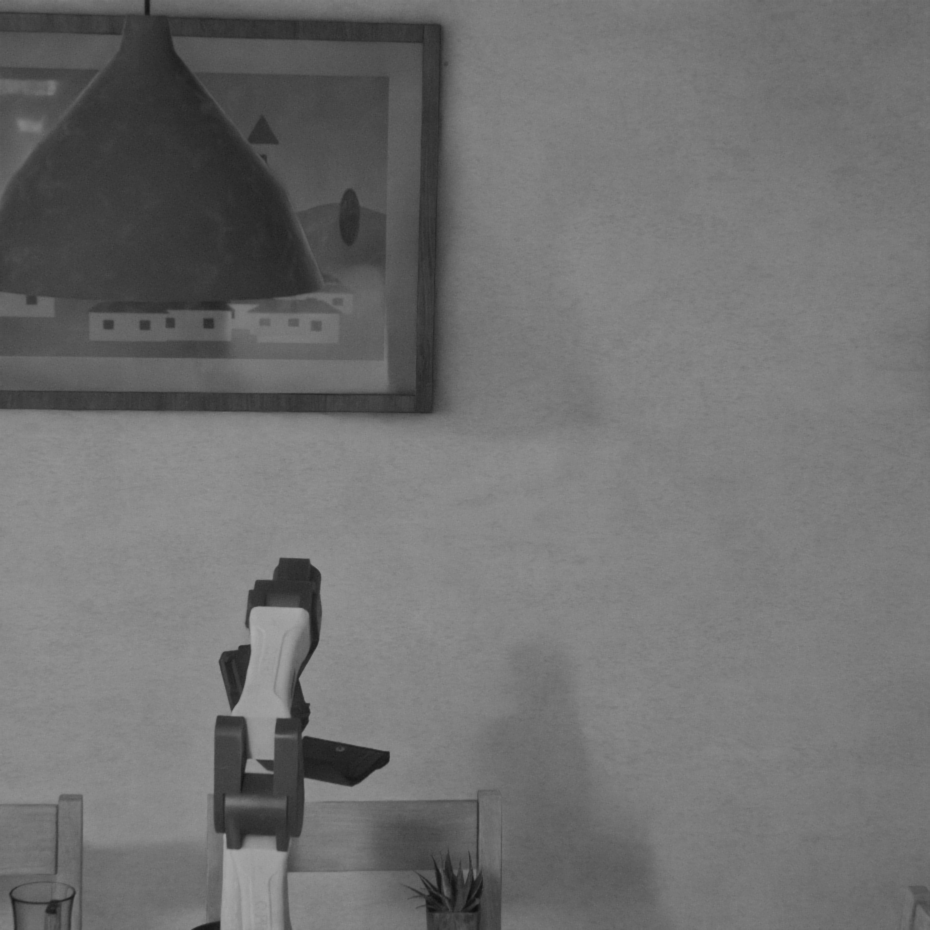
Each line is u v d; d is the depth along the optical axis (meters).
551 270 4.741
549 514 4.812
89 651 4.759
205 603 4.768
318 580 3.143
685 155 4.734
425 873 4.895
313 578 3.134
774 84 4.731
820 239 4.786
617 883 4.940
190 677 4.787
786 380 4.821
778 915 4.985
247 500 4.746
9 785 4.782
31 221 2.784
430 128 4.651
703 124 4.729
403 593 4.806
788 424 4.835
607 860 4.930
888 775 4.964
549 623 4.845
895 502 4.881
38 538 4.716
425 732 4.852
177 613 4.765
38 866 3.607
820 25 4.724
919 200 4.795
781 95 4.736
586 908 4.941
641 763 4.907
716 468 4.833
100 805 4.806
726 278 4.778
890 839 4.985
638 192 4.735
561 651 4.856
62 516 4.714
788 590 4.885
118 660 4.767
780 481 4.850
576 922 4.943
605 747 4.895
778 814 4.953
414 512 4.784
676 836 4.938
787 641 4.901
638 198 4.737
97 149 2.791
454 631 4.828
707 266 4.771
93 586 4.741
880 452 4.862
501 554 4.814
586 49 4.684
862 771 4.957
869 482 4.869
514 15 4.661
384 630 4.813
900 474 4.873
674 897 4.956
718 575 4.866
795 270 4.790
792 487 4.855
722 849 4.952
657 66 4.703
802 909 4.988
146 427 4.705
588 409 4.789
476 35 4.659
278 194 2.862
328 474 4.755
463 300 4.732
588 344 4.770
